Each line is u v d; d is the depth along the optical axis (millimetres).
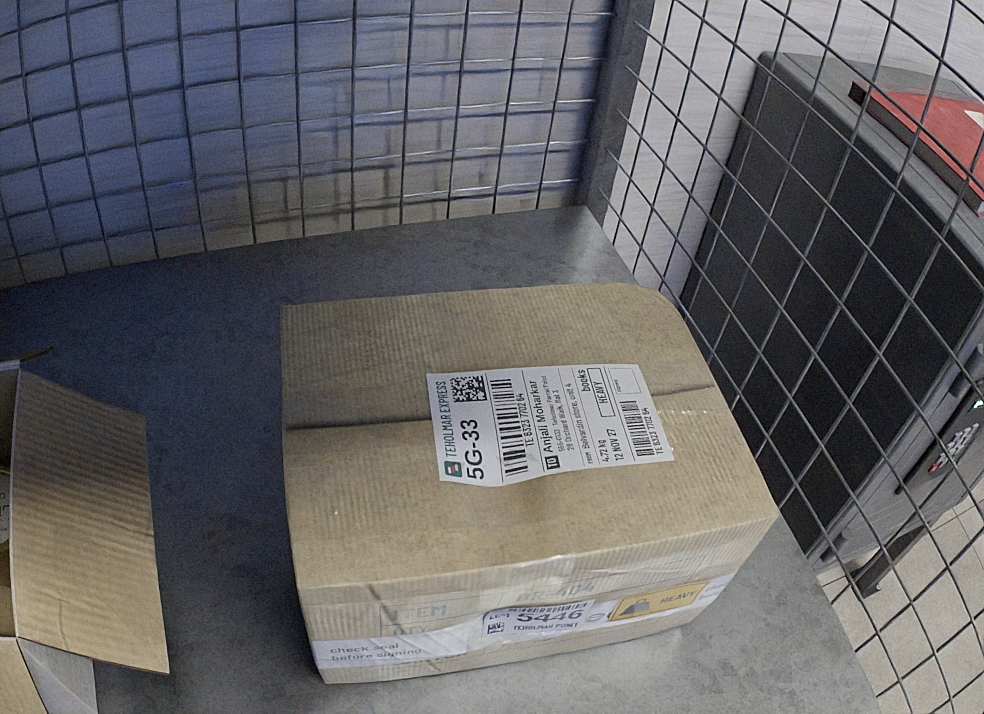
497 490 401
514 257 751
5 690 285
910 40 819
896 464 725
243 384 605
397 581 346
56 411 423
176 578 479
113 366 601
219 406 587
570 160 820
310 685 441
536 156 802
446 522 372
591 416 427
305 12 605
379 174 757
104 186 655
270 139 687
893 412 681
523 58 693
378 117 708
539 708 447
